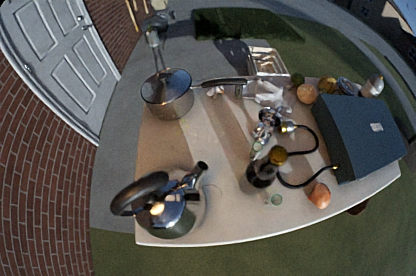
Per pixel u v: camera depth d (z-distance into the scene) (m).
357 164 0.313
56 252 0.489
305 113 0.511
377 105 0.410
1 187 0.210
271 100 0.535
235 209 0.386
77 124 1.018
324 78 0.508
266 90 0.545
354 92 0.484
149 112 0.543
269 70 1.627
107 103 1.520
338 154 0.375
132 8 1.805
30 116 0.503
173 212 0.278
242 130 0.489
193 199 0.317
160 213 0.266
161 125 0.513
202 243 0.350
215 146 0.469
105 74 1.440
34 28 0.297
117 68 1.695
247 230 0.359
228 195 0.404
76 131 1.013
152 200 0.259
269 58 1.569
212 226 0.370
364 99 0.422
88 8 0.814
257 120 0.504
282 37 1.976
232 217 0.378
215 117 0.516
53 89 0.704
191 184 0.322
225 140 0.477
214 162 0.447
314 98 0.491
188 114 0.527
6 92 0.250
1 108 0.230
